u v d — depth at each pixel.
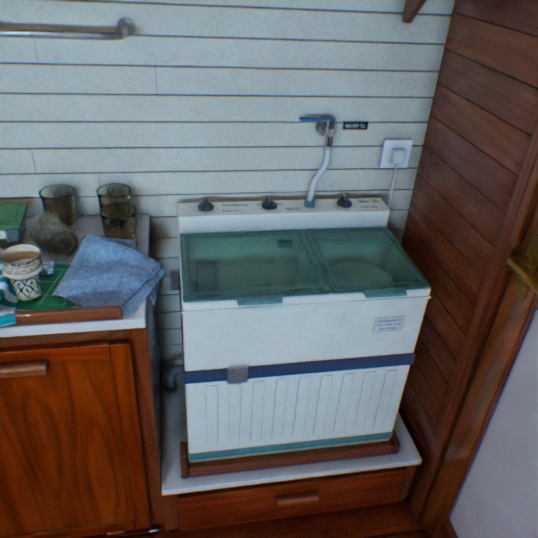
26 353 1.083
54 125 1.311
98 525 1.442
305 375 1.341
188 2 1.214
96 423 1.233
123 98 1.305
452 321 1.399
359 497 1.587
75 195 1.419
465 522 1.404
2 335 1.046
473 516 1.363
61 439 1.242
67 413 1.200
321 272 1.287
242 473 1.473
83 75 1.260
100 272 1.162
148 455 1.349
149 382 1.213
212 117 1.369
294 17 1.271
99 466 1.317
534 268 1.065
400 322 1.295
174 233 1.534
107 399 1.198
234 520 1.539
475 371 1.305
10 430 1.198
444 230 1.418
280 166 1.477
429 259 1.511
